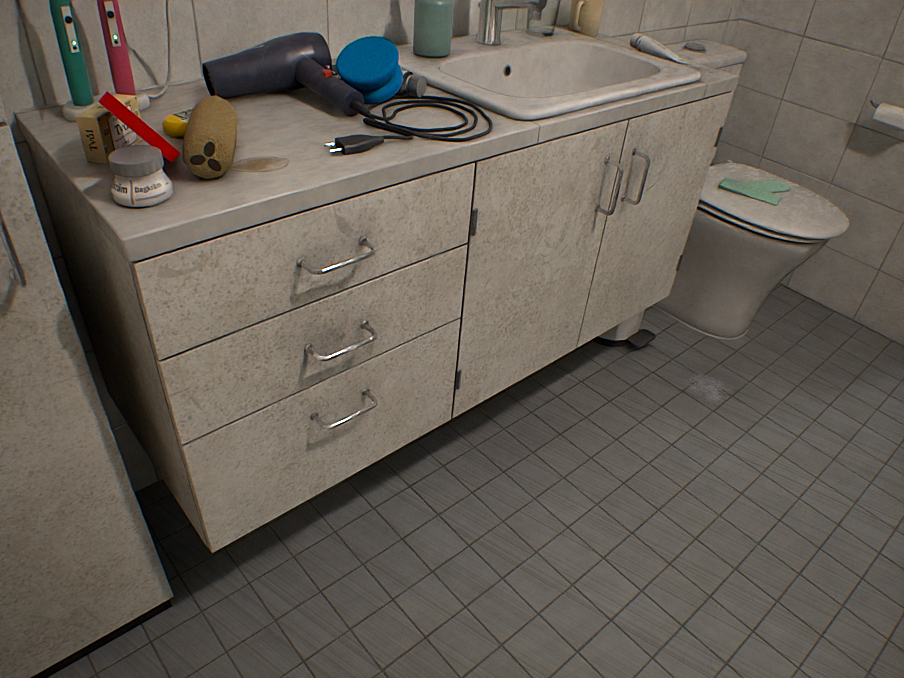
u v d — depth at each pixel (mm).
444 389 1212
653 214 1407
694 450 1674
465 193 978
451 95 1095
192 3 1019
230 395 873
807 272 2273
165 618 1228
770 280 1880
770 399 1852
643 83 1185
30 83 924
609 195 1249
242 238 762
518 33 1430
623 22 1741
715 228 1835
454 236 1011
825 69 1983
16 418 789
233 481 962
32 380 779
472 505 1493
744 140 2271
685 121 1298
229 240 752
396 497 1497
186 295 750
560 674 1196
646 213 1384
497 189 1022
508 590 1328
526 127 995
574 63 1431
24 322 737
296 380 942
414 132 921
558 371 1889
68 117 905
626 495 1544
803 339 2098
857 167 2020
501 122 1005
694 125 1330
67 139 860
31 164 981
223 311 797
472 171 963
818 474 1632
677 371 1925
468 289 1104
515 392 1806
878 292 2110
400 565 1358
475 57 1265
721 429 1741
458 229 1009
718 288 1967
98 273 870
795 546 1453
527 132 995
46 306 745
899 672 1223
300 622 1243
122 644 1180
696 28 1984
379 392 1087
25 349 754
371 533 1416
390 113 1005
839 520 1518
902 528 1508
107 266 802
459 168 942
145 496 1448
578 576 1363
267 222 776
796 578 1388
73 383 818
